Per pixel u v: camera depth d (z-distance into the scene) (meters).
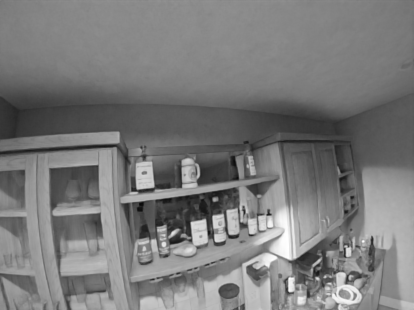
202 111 1.171
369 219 1.518
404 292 0.891
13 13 0.232
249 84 0.946
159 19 0.461
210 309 0.937
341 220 1.195
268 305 0.944
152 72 0.728
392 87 0.930
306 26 0.512
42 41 0.377
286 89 1.032
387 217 1.295
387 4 0.309
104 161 0.589
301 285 0.998
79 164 0.547
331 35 0.539
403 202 1.123
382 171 1.389
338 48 0.611
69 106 0.817
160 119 1.039
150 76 0.754
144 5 0.400
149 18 0.449
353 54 0.636
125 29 0.467
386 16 0.360
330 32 0.524
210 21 0.499
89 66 0.583
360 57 0.649
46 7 0.282
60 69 0.536
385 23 0.394
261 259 1.045
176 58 0.664
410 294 0.810
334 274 1.146
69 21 0.361
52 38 0.387
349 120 1.784
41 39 0.368
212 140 1.164
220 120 1.219
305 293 0.956
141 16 0.434
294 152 1.040
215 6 0.441
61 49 0.447
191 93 0.980
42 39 0.370
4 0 0.181
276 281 0.994
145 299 0.803
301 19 0.482
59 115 0.785
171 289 0.873
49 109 0.761
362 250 1.293
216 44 0.612
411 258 0.925
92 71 0.617
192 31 0.534
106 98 0.856
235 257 1.074
